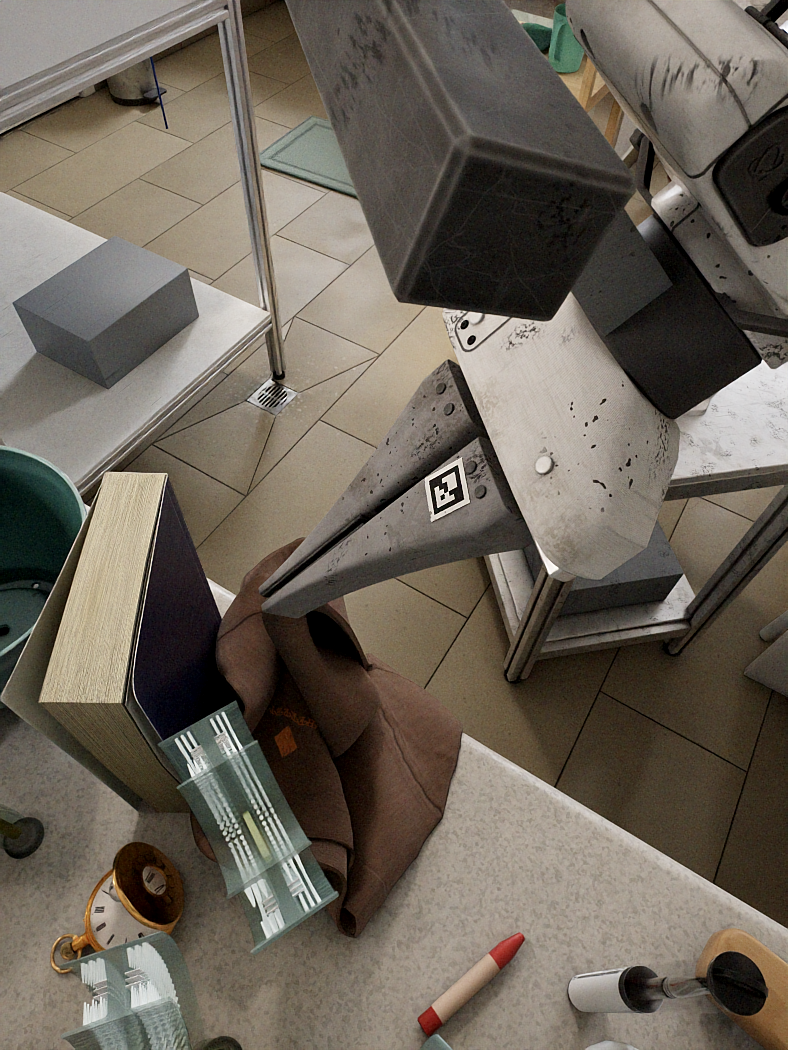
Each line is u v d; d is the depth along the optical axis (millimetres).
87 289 1515
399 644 1447
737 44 123
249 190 1461
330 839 371
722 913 381
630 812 1268
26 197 2359
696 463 903
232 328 1661
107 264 1568
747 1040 348
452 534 234
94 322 1453
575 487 199
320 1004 351
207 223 2305
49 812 400
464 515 230
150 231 2268
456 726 434
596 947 370
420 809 398
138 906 335
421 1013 351
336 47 126
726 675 1430
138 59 1078
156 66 2966
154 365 1579
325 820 377
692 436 930
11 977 354
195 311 1660
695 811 1273
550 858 394
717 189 140
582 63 1993
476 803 410
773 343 187
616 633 1324
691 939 373
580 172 94
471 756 426
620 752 1331
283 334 1996
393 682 452
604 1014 353
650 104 135
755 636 1484
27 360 1575
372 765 399
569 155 94
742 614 1514
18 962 358
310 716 398
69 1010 347
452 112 89
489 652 1443
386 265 106
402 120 100
